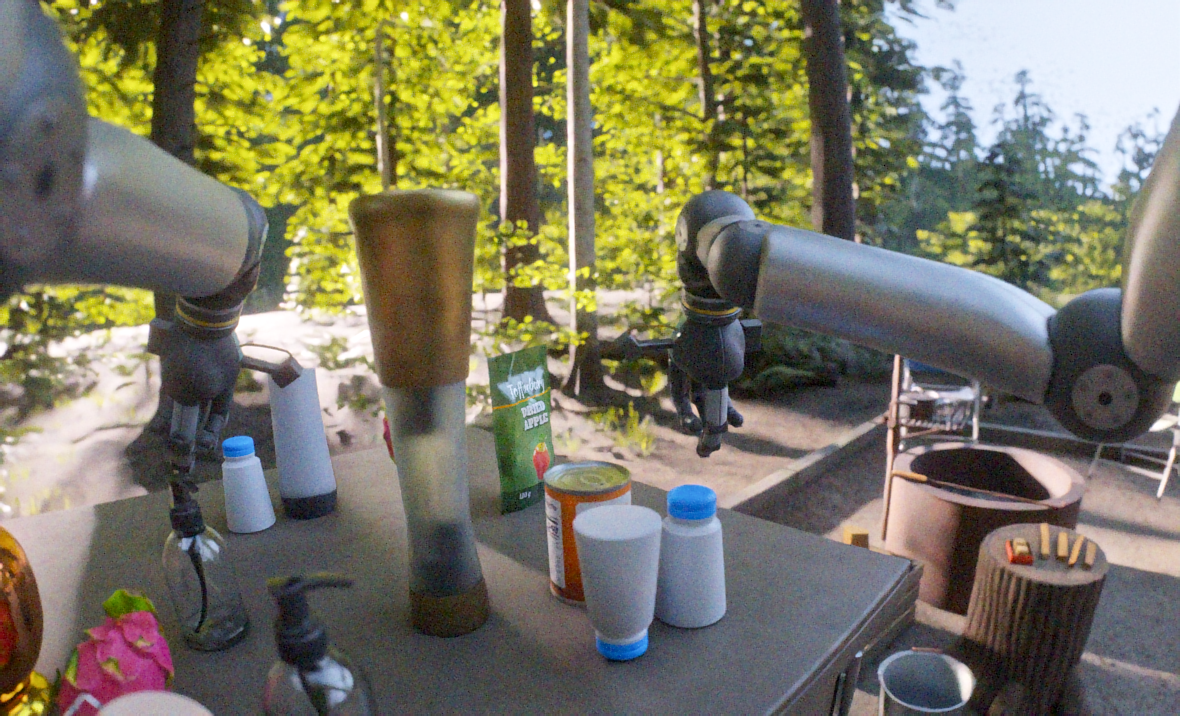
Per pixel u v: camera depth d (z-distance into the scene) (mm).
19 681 236
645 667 389
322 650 248
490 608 475
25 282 109
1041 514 1617
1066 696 1130
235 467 600
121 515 624
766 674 370
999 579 1266
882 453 3661
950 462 2349
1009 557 1286
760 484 2981
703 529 434
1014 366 307
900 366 2306
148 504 670
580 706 350
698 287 542
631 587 378
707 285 543
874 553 529
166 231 209
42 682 273
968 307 325
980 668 1293
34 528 547
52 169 102
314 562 547
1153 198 218
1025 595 1182
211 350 437
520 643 424
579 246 5046
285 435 649
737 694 352
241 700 329
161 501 684
